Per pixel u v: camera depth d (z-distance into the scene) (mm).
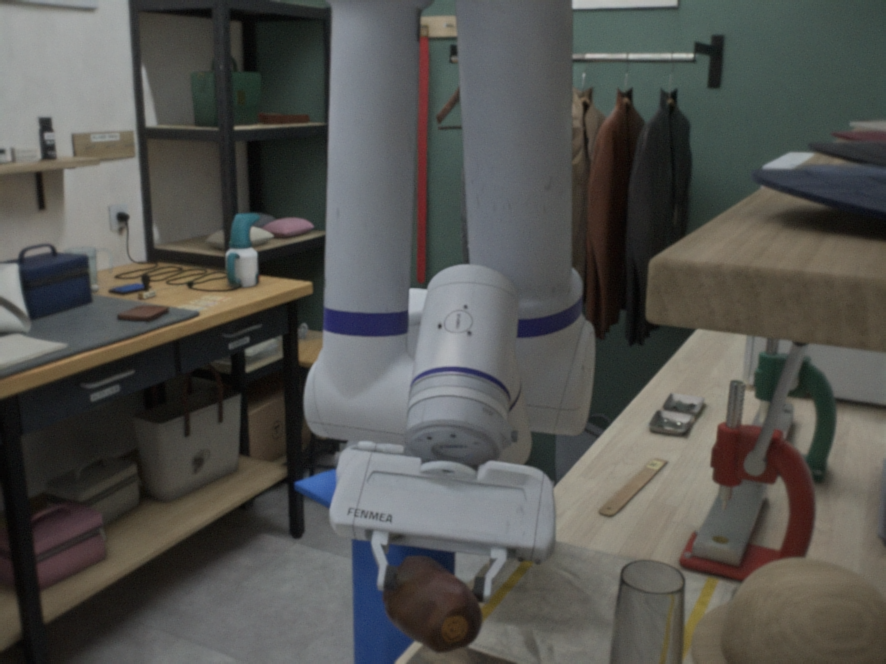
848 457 1503
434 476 803
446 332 863
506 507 786
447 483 802
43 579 2263
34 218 2761
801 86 2664
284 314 2813
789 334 264
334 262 982
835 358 1745
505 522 777
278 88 3533
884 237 322
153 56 3109
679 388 1844
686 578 1117
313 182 3558
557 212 1049
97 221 2984
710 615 907
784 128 2712
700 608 1052
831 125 2650
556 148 1009
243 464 3049
